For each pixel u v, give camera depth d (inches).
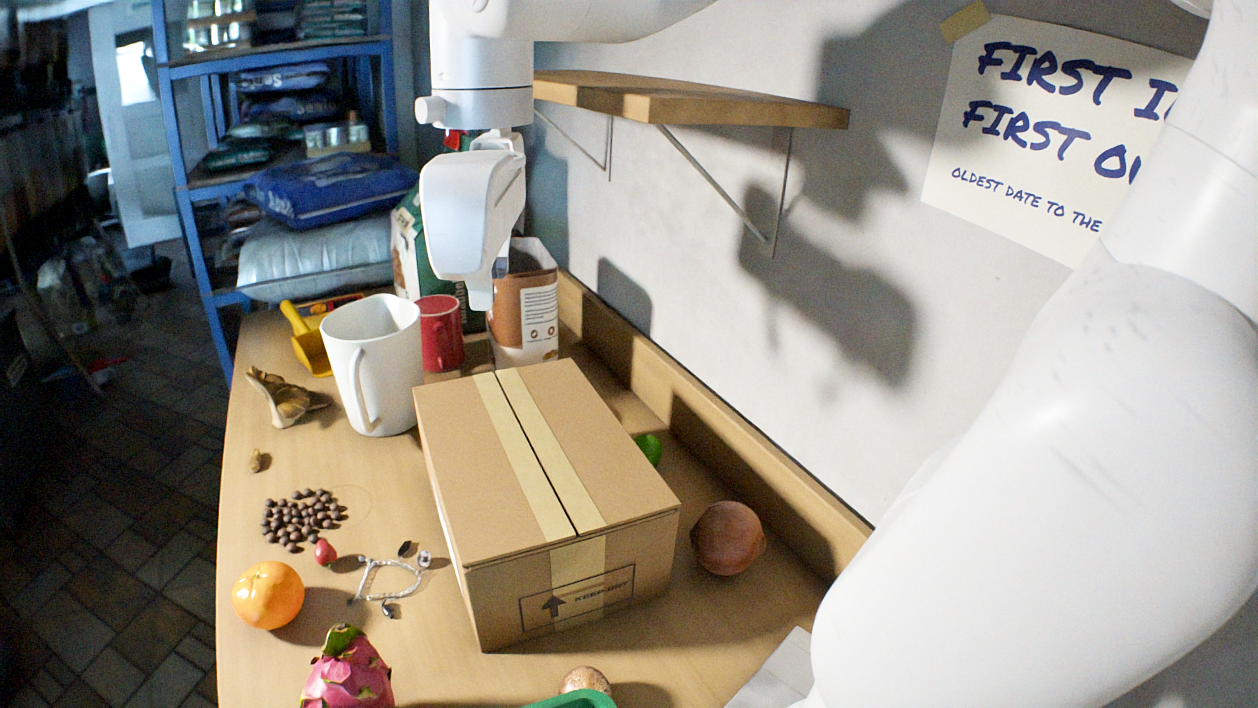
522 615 18.86
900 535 6.54
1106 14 9.80
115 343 103.31
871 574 6.97
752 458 25.31
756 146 22.09
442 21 13.57
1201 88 4.76
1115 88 10.23
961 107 14.11
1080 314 5.13
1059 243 12.67
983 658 5.61
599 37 13.59
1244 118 4.17
